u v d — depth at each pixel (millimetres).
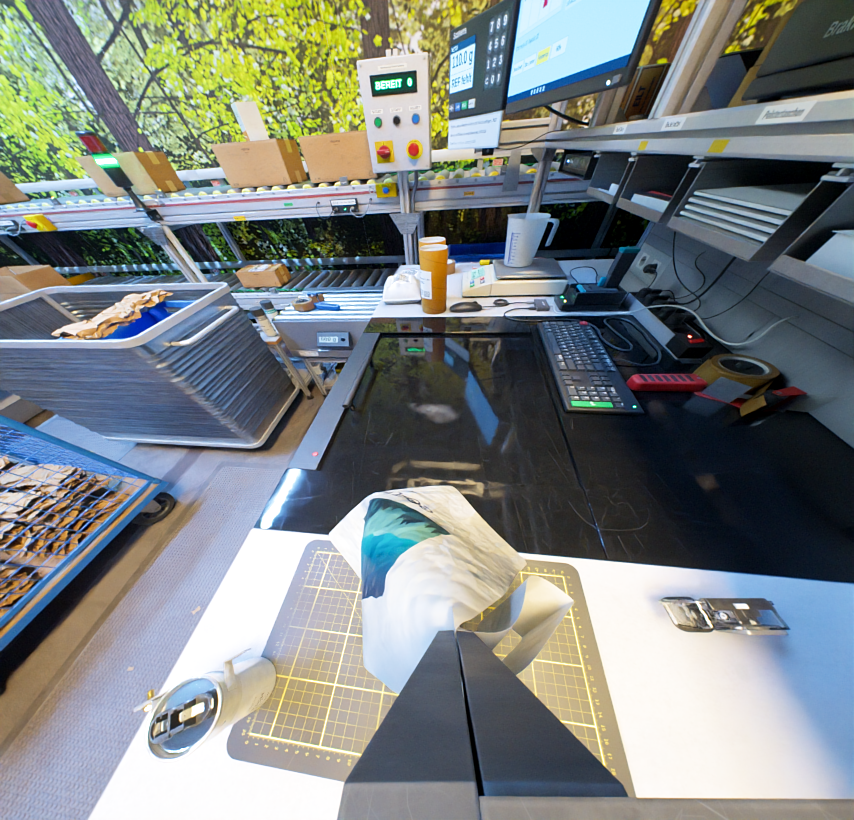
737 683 279
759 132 264
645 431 520
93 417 1436
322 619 337
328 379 1995
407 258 1456
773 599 326
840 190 215
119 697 967
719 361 580
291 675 302
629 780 240
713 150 297
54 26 1257
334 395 653
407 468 504
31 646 1094
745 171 319
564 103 879
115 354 976
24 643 1102
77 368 1063
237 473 1634
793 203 247
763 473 443
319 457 521
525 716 56
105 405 1315
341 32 1196
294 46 1240
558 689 282
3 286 1544
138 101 1437
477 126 842
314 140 1188
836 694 270
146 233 1473
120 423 1469
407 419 596
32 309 1378
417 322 901
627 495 430
